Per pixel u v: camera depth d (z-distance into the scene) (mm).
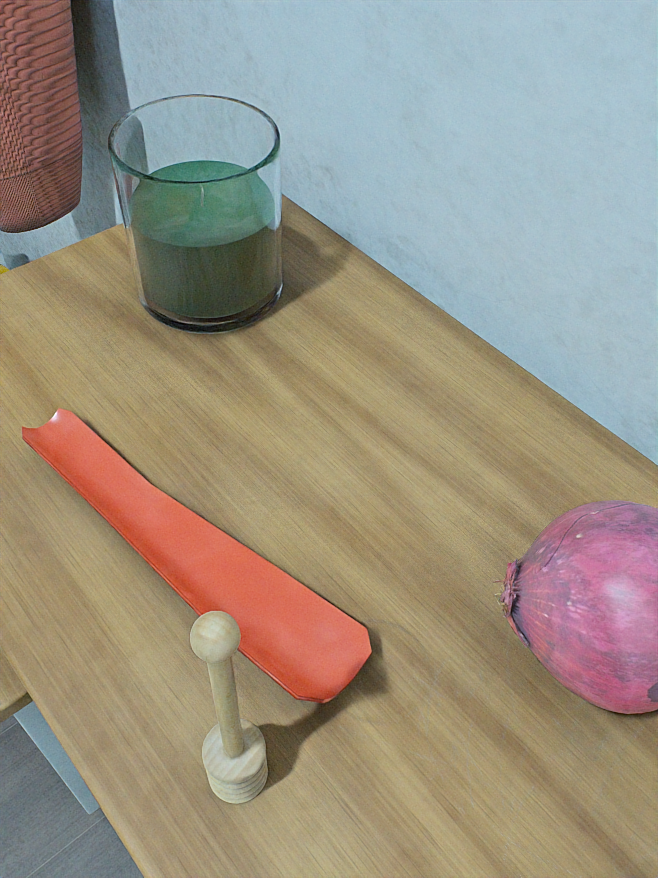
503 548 333
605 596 246
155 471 353
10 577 316
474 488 352
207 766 248
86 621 305
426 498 348
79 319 415
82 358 397
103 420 371
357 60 409
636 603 242
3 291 427
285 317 421
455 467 360
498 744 280
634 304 350
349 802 266
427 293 460
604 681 251
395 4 371
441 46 362
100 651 298
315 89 447
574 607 252
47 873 1077
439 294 452
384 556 328
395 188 436
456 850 258
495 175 375
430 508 345
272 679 293
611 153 322
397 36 380
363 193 460
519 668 299
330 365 399
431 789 270
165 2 521
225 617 189
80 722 280
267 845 257
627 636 242
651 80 294
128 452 359
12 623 304
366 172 448
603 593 247
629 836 262
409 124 403
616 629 244
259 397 383
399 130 411
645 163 313
